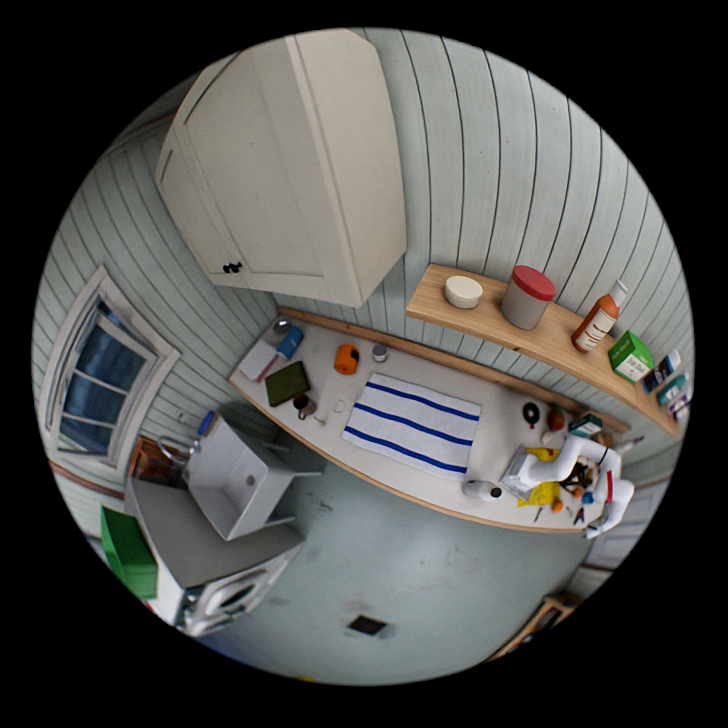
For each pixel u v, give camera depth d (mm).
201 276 724
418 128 201
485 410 729
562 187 128
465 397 785
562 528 259
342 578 833
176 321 672
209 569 261
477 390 790
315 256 331
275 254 374
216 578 234
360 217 279
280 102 66
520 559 561
